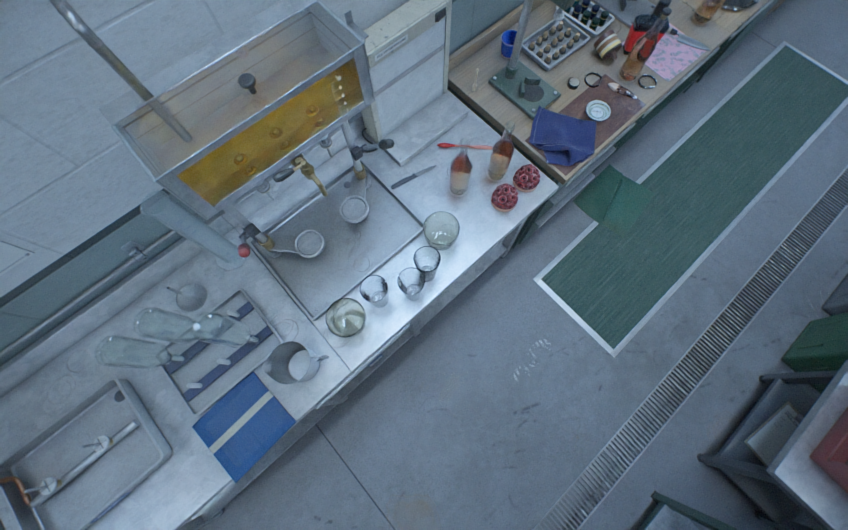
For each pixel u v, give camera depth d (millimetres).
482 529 1823
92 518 1050
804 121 2574
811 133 2542
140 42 810
